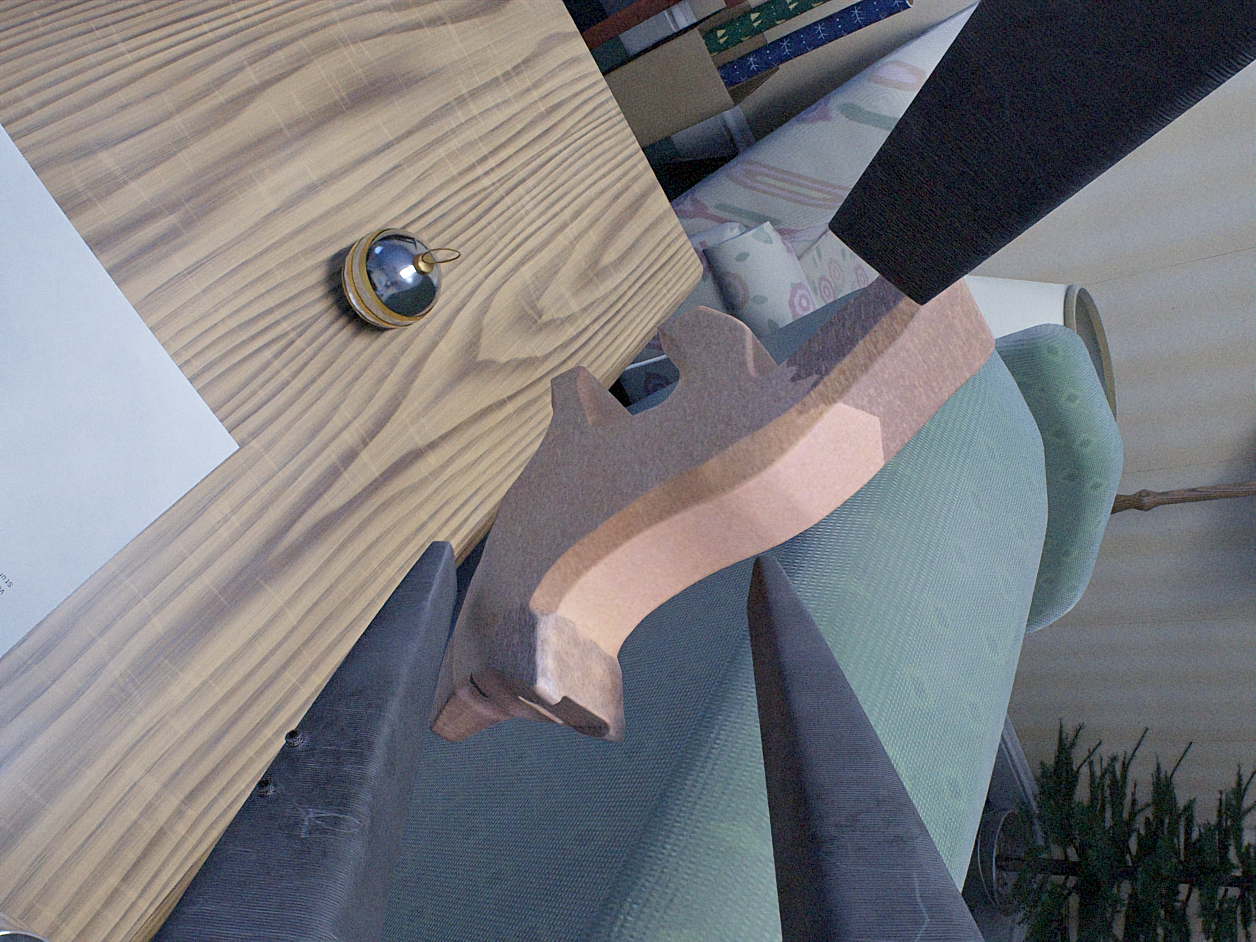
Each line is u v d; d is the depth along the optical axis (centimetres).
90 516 41.1
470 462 60.1
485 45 66.0
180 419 45.2
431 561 16.0
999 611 41.9
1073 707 273.2
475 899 32.7
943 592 38.8
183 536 44.6
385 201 57.2
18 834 36.5
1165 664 245.5
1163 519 217.5
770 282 132.7
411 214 58.7
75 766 38.9
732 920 26.9
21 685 37.6
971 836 37.0
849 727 13.0
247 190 49.6
